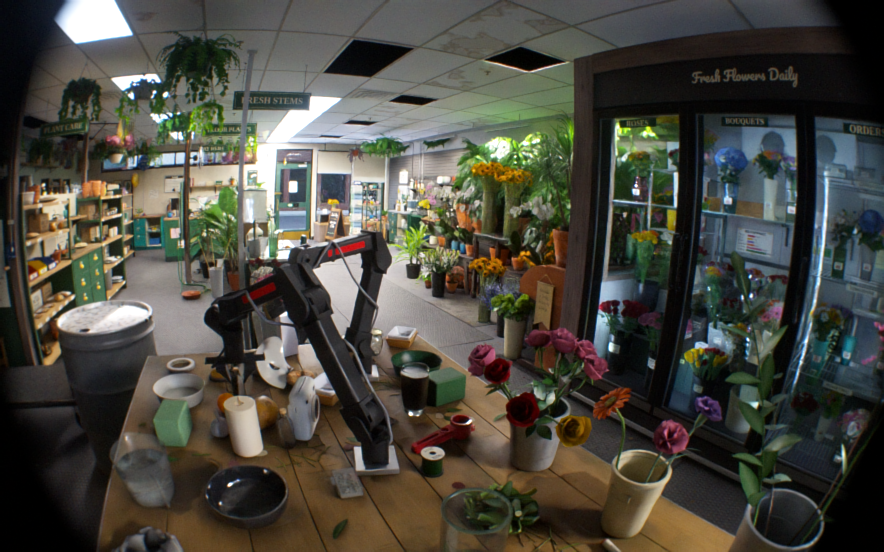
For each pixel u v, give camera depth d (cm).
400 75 425.7
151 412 88.3
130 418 82.4
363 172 1195.5
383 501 72.8
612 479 62.0
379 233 121.8
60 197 318.2
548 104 531.0
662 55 206.8
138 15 180.4
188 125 462.5
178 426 76.5
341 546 58.9
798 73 132.3
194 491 64.2
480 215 624.3
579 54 312.9
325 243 114.1
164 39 236.0
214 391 107.5
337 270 744.8
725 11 169.3
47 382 169.4
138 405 89.7
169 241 742.4
